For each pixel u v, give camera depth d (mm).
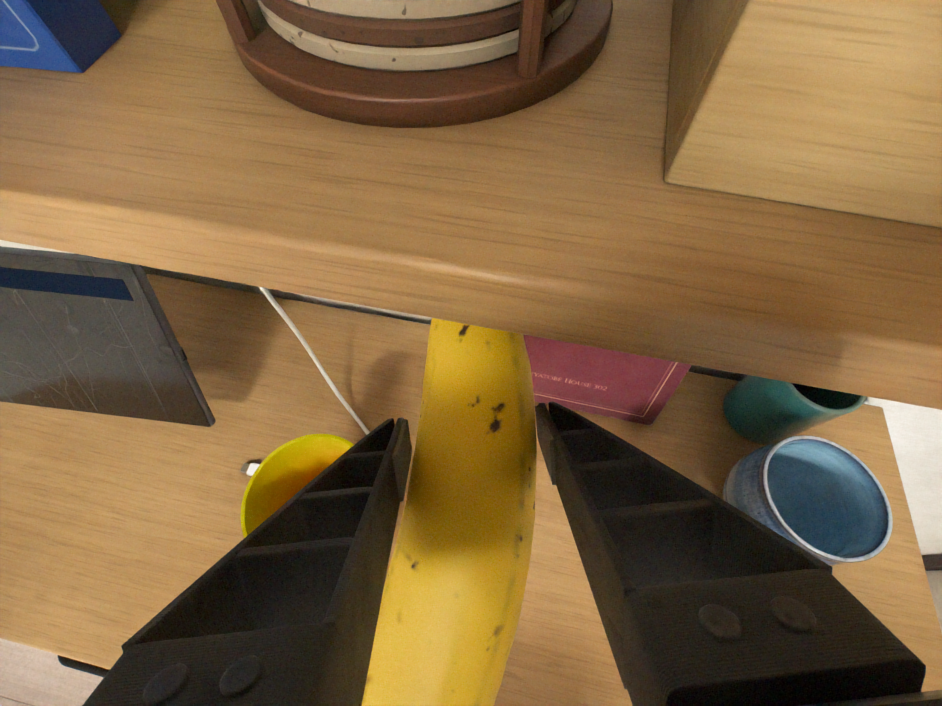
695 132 78
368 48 93
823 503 348
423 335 463
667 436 410
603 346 90
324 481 91
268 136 96
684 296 75
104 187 88
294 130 97
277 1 93
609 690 317
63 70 108
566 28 106
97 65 110
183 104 102
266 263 90
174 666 50
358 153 94
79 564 356
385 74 96
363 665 64
